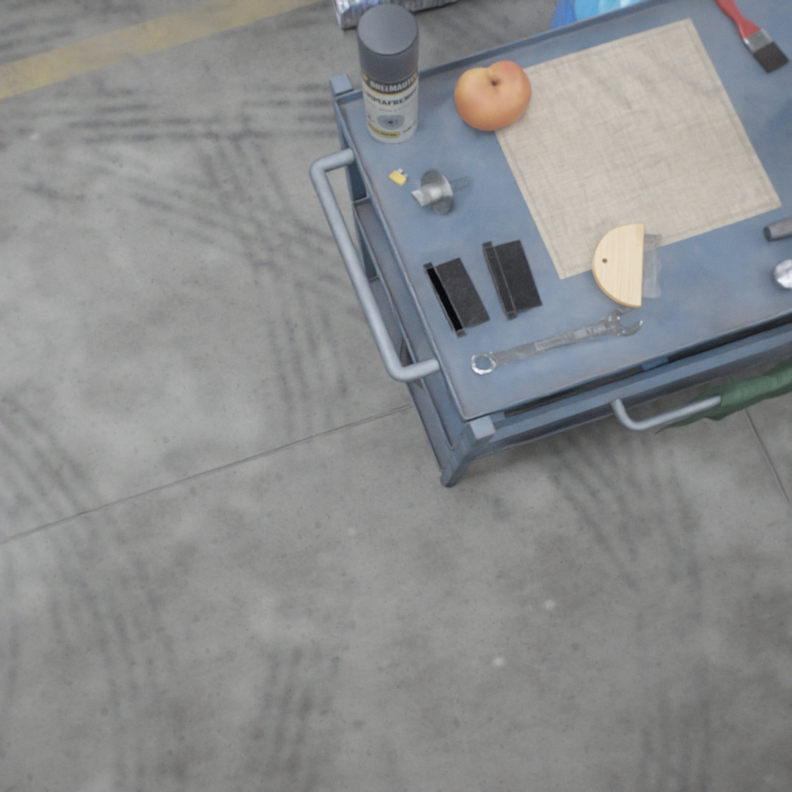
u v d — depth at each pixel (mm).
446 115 1059
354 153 1033
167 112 2016
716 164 1044
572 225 1031
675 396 1886
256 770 1754
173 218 1969
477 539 1834
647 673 1782
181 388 1898
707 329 1008
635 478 1854
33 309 1933
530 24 2050
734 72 1066
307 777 1751
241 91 2024
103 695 1783
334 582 1820
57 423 1886
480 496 1850
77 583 1824
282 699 1778
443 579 1819
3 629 1808
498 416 1325
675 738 1758
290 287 1937
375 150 1052
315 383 1897
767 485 1849
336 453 1869
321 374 1901
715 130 1052
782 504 1842
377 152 1051
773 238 1011
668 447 1866
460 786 1745
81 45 2049
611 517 1840
